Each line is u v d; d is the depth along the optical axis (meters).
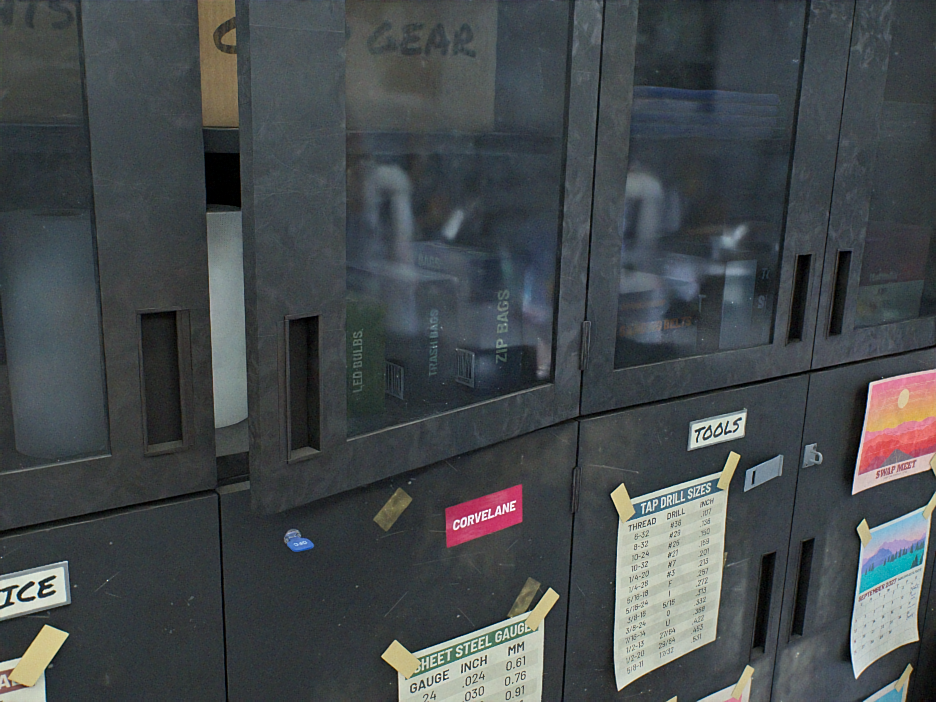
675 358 1.248
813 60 1.260
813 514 1.501
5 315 0.882
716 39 1.825
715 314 1.385
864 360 1.511
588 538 1.214
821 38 1.259
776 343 1.349
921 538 1.717
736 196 1.957
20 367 0.883
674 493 1.289
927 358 1.596
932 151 1.528
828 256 1.374
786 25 1.879
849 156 1.351
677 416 1.261
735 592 1.427
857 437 1.525
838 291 1.429
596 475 1.197
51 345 0.873
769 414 1.377
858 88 1.328
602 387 1.169
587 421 1.167
